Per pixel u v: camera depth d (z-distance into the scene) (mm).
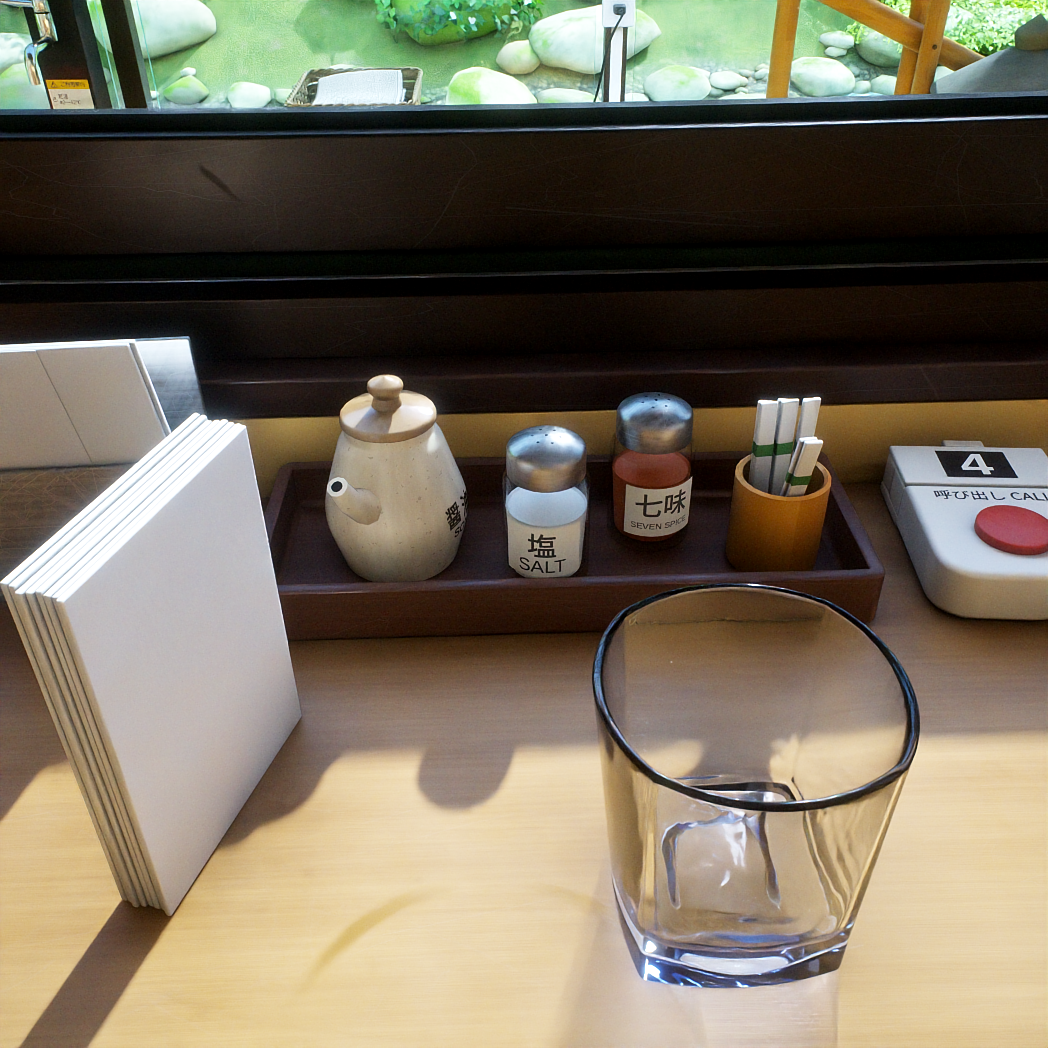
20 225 484
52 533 415
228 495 302
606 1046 277
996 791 346
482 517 468
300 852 328
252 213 483
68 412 379
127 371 365
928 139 474
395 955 299
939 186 486
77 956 301
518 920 308
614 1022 283
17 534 414
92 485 404
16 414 377
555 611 403
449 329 473
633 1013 285
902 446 476
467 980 293
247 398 469
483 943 302
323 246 493
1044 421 488
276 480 459
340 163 471
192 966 297
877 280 472
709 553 445
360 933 305
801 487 401
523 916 309
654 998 288
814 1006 286
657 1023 282
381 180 476
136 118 472
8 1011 288
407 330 473
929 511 434
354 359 480
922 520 431
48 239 488
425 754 361
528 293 465
